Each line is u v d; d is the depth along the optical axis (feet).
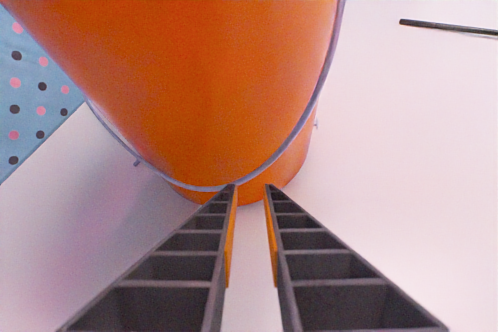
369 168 0.984
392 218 0.853
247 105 0.563
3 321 0.814
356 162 1.009
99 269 0.884
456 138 1.010
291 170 0.912
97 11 0.369
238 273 0.815
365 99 1.217
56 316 0.804
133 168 1.152
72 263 0.910
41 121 1.334
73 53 0.452
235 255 0.852
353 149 1.049
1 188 1.193
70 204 1.076
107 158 1.215
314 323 0.249
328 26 0.583
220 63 0.462
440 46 1.395
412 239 0.802
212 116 0.560
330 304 0.245
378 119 1.129
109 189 1.097
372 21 1.654
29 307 0.832
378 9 1.744
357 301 0.244
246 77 0.505
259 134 0.654
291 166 0.889
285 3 0.432
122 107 0.555
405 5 1.731
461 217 0.820
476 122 1.044
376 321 0.249
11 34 1.144
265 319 0.726
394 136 1.060
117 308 0.244
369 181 0.950
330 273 0.298
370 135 1.081
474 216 0.816
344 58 1.441
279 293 0.282
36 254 0.952
